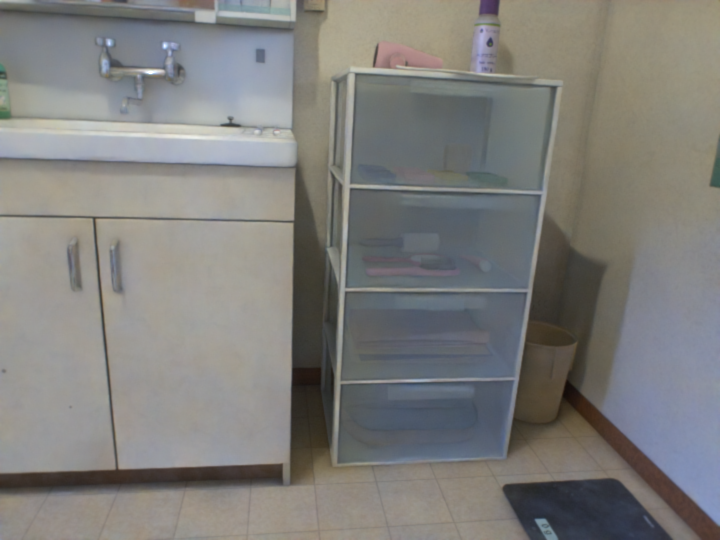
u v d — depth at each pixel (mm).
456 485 1322
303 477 1322
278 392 1194
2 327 1069
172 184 1034
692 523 1208
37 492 1219
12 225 1016
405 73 1110
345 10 1454
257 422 1209
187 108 1449
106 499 1211
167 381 1151
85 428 1157
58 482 1240
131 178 1021
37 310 1069
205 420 1190
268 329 1147
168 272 1083
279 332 1153
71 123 1352
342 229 1190
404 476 1345
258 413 1202
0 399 1112
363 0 1453
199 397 1172
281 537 1133
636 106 1424
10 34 1341
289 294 1131
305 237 1622
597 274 1596
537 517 1193
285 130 1403
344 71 1178
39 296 1062
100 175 1012
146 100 1430
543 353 1531
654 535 1155
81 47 1372
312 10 1428
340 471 1351
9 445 1145
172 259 1076
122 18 1366
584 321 1662
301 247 1629
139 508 1191
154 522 1153
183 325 1119
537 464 1418
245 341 1148
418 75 1114
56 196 1012
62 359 1105
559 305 1808
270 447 1232
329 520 1187
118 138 984
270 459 1241
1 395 1110
